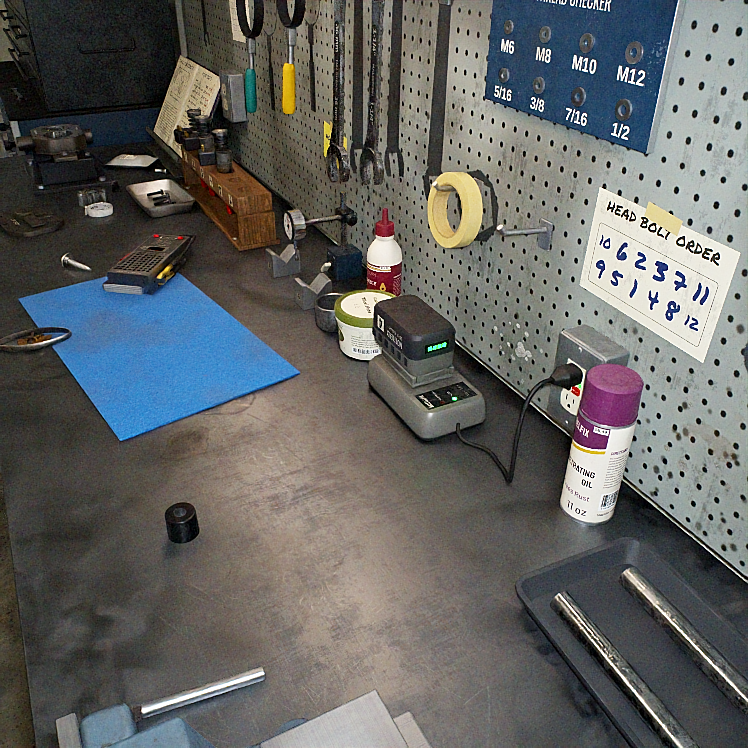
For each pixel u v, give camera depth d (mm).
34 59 2219
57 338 1237
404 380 1075
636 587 777
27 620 763
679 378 811
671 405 832
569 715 678
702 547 860
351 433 1043
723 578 820
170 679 706
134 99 2372
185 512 863
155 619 766
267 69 1720
